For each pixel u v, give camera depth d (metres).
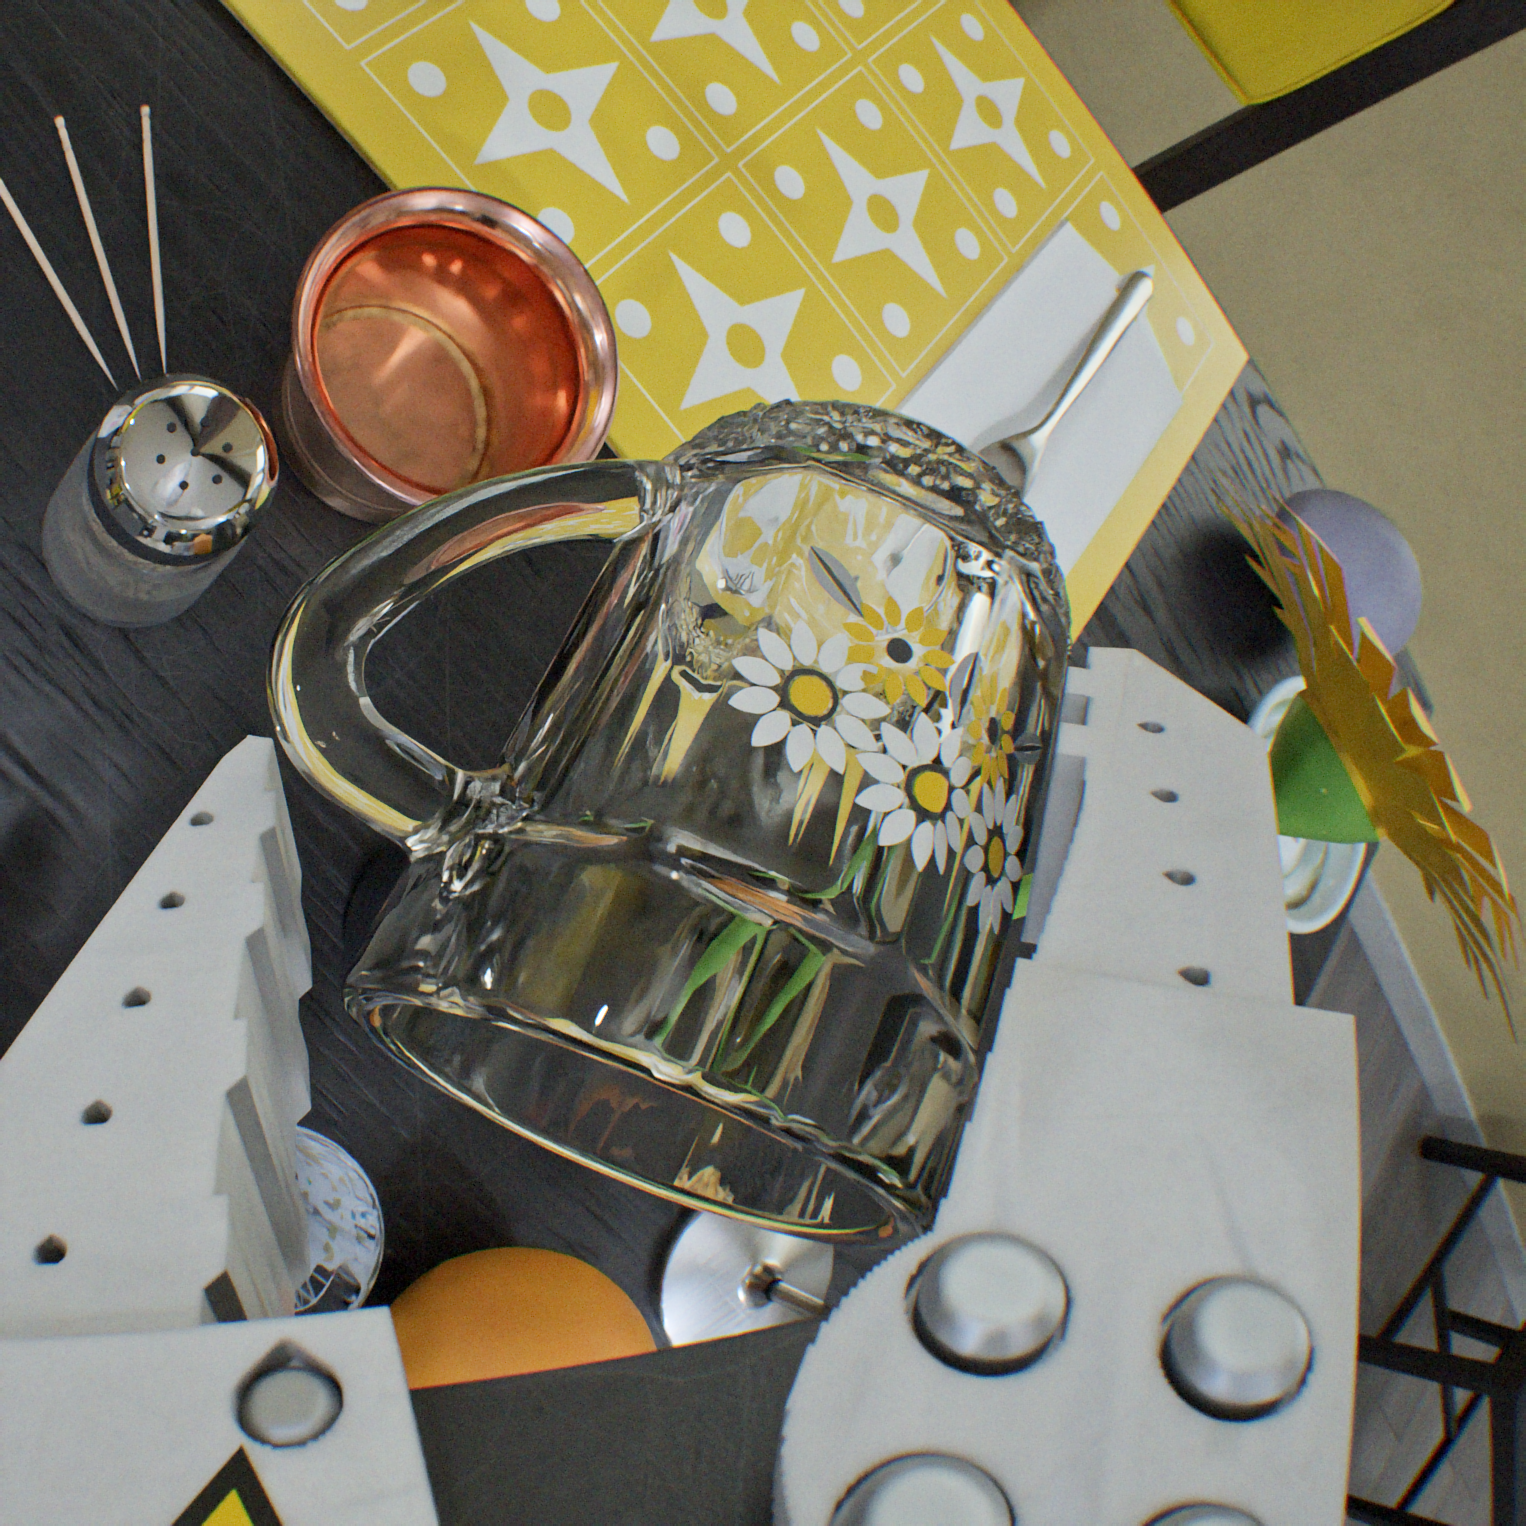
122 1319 0.057
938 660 0.096
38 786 0.295
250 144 0.330
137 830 0.303
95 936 0.086
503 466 0.310
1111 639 0.428
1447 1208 1.726
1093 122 0.452
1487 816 1.325
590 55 0.366
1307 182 1.026
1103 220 0.446
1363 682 0.119
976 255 0.416
